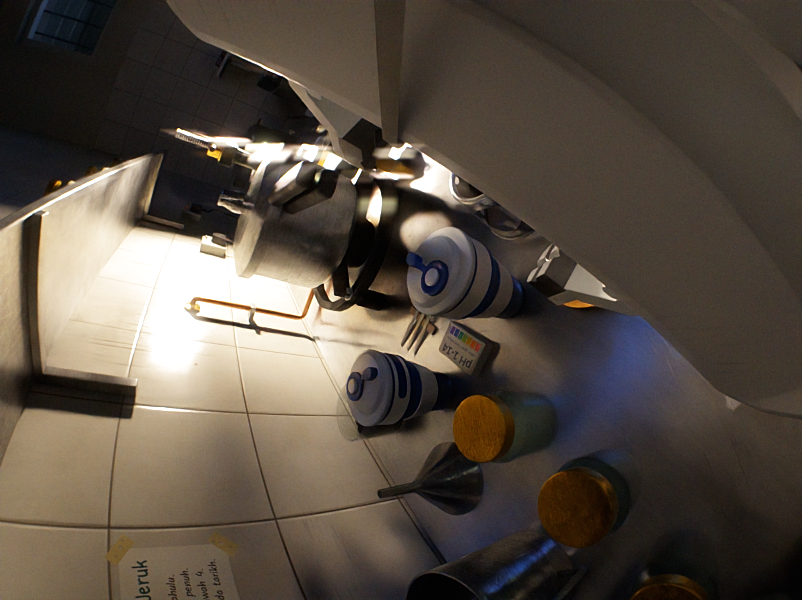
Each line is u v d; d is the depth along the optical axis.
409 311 0.528
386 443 0.525
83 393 0.291
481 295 0.310
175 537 0.244
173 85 1.317
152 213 0.916
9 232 0.144
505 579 0.230
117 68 1.033
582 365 0.326
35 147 0.733
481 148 0.053
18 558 0.104
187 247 0.853
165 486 0.284
